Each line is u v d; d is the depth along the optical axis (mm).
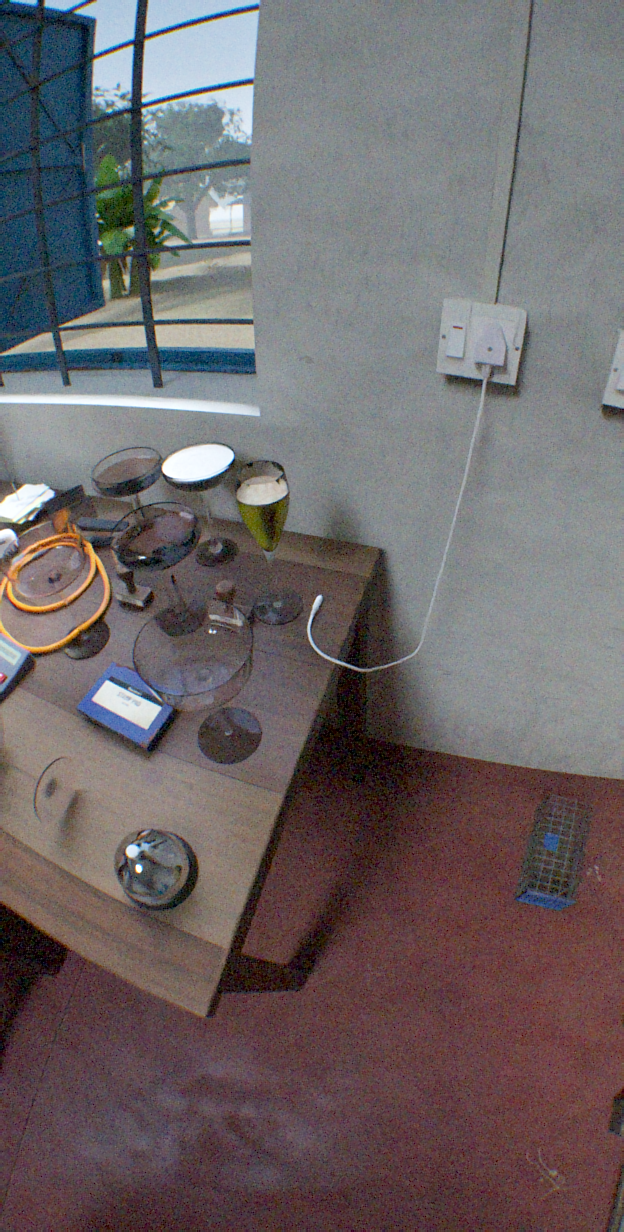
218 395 721
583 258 448
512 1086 615
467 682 957
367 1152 482
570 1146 476
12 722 448
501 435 613
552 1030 718
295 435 674
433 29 301
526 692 943
